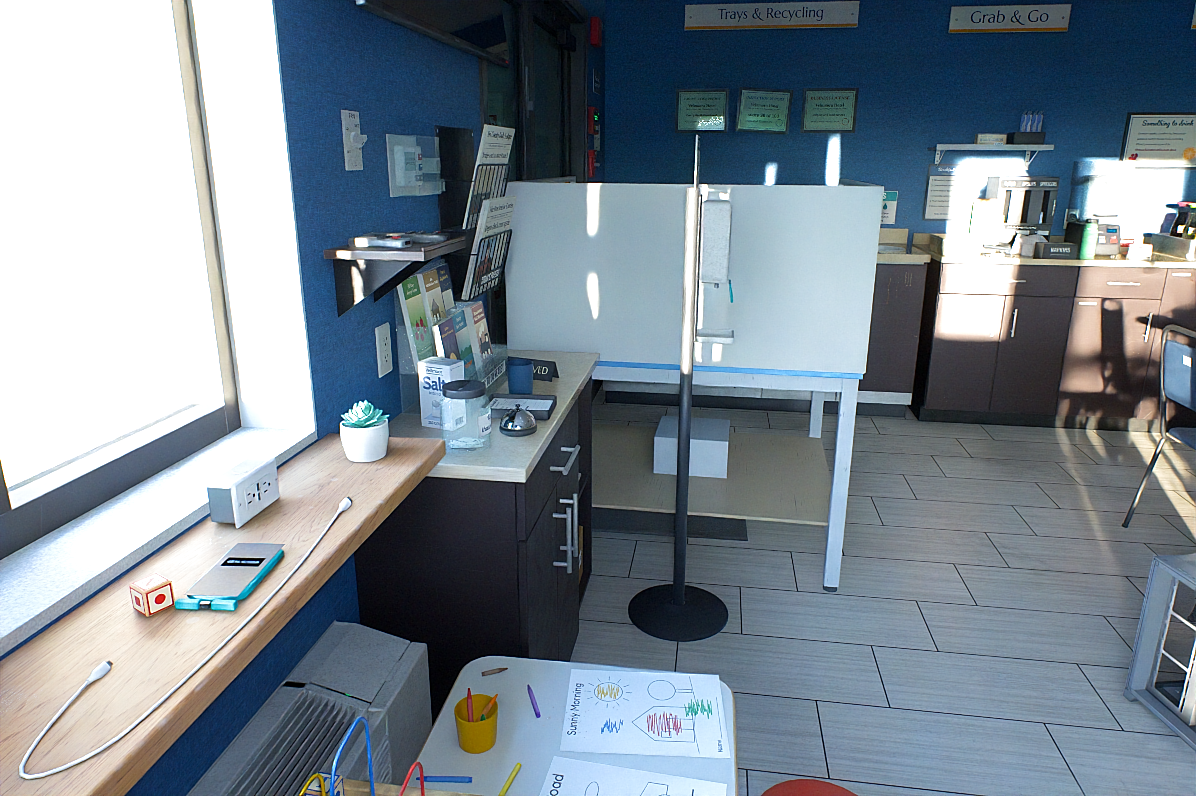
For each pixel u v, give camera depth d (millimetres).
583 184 2484
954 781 1899
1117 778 1911
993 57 4478
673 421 3274
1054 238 4668
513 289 2618
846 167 4753
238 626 904
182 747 1151
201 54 1328
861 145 4707
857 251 2392
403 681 1478
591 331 2610
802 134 4739
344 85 1547
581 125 4180
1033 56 4448
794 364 2519
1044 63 4449
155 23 1284
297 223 1398
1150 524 3249
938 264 4259
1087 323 4156
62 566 994
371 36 1654
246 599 959
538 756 1286
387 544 1653
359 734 1377
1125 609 2632
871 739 2035
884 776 1913
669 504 2850
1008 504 3432
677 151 4872
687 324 2314
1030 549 3035
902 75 4572
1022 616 2588
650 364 2610
